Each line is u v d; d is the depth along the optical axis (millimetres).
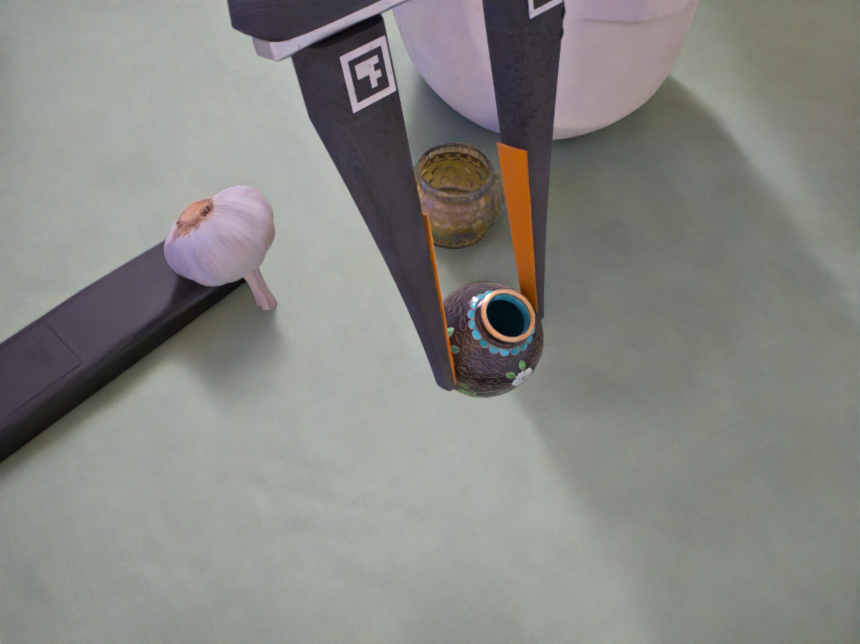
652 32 482
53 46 605
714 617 380
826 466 428
